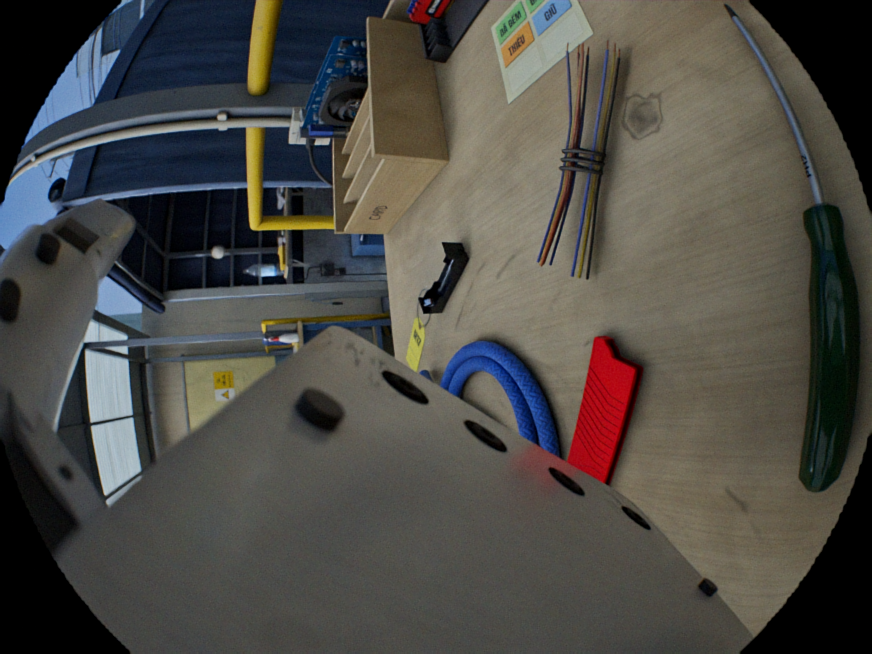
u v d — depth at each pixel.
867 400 0.060
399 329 0.520
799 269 0.100
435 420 0.053
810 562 0.063
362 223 0.496
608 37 0.168
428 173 0.383
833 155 0.068
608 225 0.197
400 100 0.353
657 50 0.141
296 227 1.127
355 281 3.052
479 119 0.307
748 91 0.102
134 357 4.061
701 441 0.147
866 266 0.063
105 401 3.109
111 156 0.945
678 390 0.161
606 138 0.182
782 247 0.107
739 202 0.123
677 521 0.154
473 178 0.325
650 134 0.161
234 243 2.741
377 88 0.345
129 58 0.948
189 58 1.078
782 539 0.093
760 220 0.115
